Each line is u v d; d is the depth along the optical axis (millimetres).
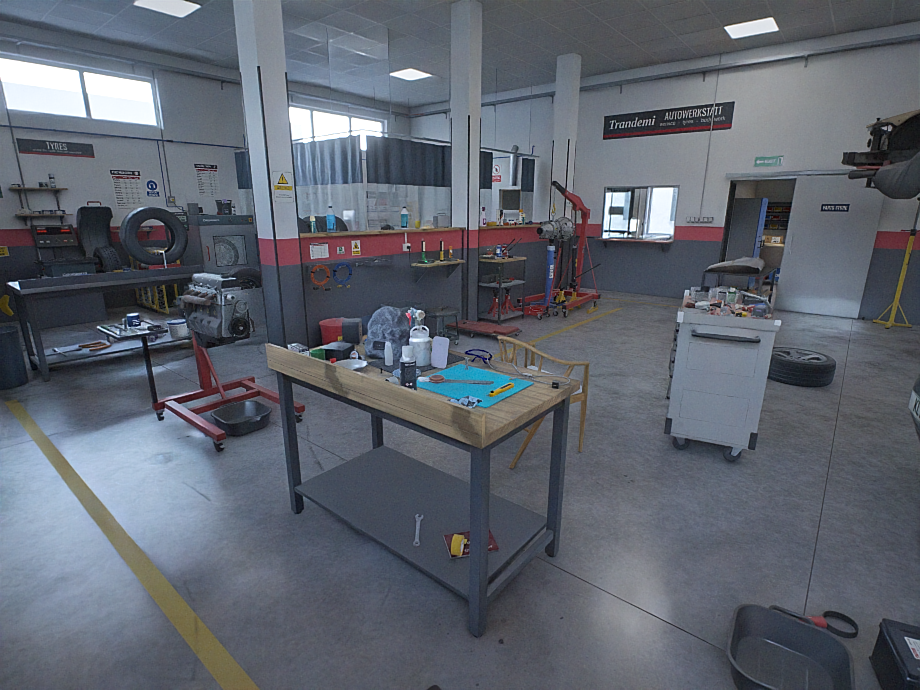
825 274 7378
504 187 10537
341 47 7476
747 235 9080
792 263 7617
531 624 1886
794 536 2396
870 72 6617
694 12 6086
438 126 11525
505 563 1987
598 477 2931
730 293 3478
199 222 7878
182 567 2177
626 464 3082
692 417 3087
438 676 1673
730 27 6548
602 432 3525
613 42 7217
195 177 8477
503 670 1696
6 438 3389
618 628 1868
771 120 7442
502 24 6540
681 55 7792
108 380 4554
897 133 4819
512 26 6612
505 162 10578
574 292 7957
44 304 4423
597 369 4919
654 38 7032
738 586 2076
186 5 5890
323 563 2210
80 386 4397
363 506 2350
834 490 2791
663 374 4774
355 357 2294
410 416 1746
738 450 3079
